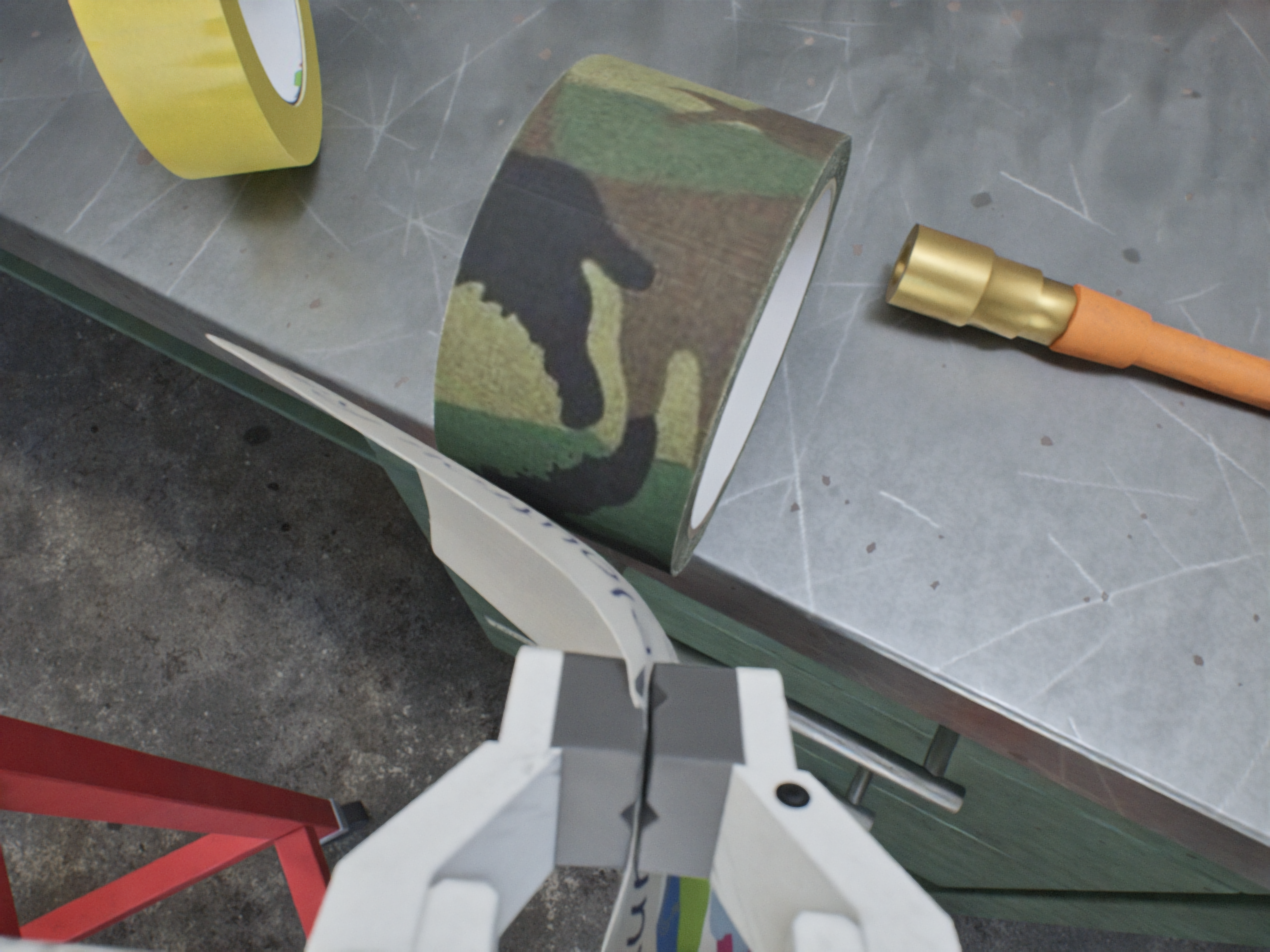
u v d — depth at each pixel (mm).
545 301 178
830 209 230
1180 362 272
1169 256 303
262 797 807
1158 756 241
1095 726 244
